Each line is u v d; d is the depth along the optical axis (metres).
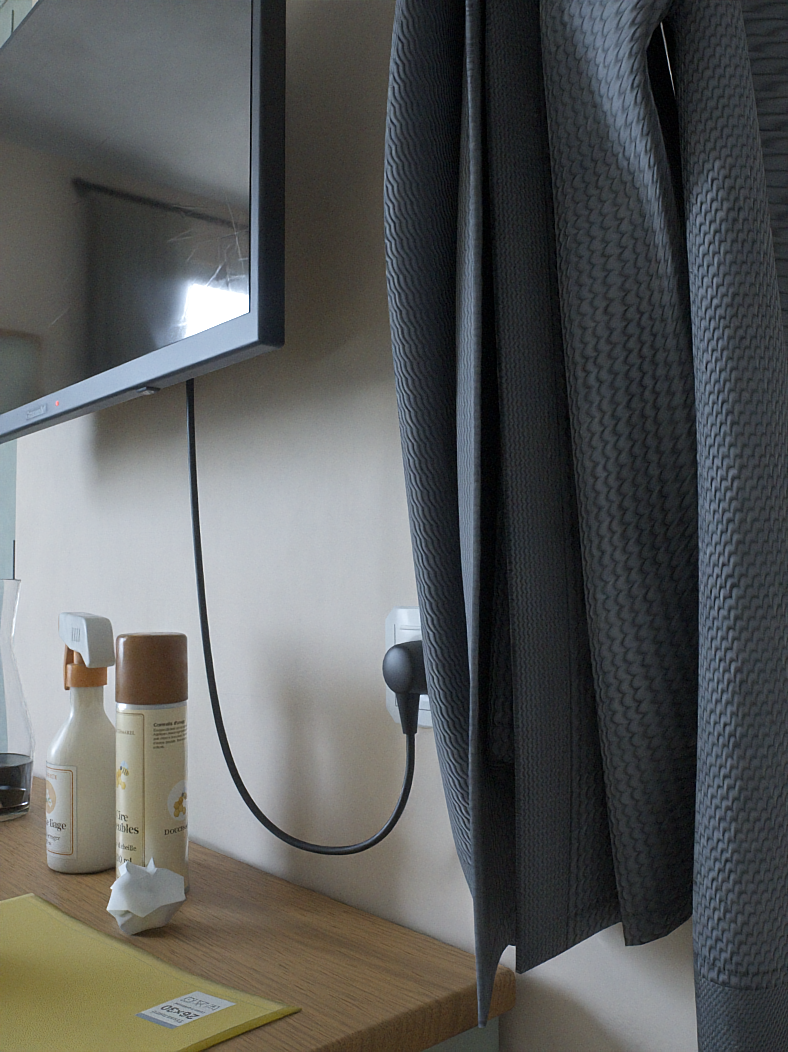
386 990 0.539
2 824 0.917
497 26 0.394
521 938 0.380
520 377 0.390
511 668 0.392
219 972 0.565
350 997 0.530
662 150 0.344
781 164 0.419
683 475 0.378
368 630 0.711
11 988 0.537
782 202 0.418
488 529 0.477
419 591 0.481
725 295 0.335
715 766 0.341
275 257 0.577
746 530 0.334
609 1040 0.535
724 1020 0.342
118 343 0.714
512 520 0.383
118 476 1.045
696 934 0.349
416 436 0.463
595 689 0.390
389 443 0.700
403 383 0.460
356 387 0.732
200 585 0.707
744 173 0.334
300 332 0.791
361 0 0.745
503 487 0.385
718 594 0.338
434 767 0.653
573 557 0.400
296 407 0.792
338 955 0.591
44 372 0.827
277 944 0.610
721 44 0.335
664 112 0.383
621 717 0.381
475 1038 0.560
